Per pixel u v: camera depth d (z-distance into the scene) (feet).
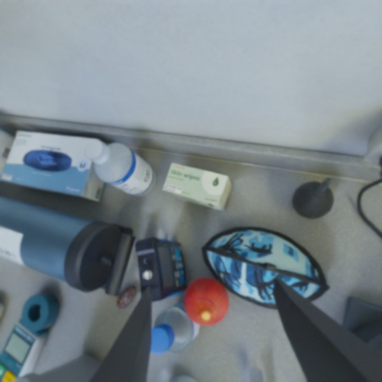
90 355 1.530
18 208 1.551
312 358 0.294
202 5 0.669
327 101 0.909
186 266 1.517
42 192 1.989
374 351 0.249
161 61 0.931
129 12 0.753
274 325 1.309
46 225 1.409
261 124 1.183
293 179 1.466
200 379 1.344
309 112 0.999
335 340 0.262
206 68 0.905
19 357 1.571
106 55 0.980
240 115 1.154
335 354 0.256
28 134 1.892
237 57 0.815
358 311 1.165
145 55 0.921
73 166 1.688
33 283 1.798
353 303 1.178
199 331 1.405
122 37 0.862
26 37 1.000
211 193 1.385
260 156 1.406
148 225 1.656
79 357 1.486
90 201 1.836
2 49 1.130
